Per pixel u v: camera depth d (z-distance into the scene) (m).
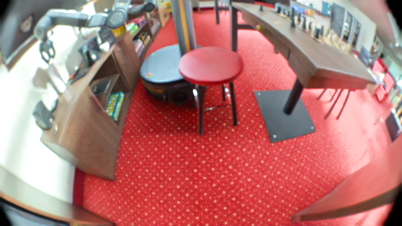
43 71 0.406
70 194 0.515
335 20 2.134
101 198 0.671
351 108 0.859
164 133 0.993
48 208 0.137
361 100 0.879
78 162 0.532
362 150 0.504
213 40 1.839
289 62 0.388
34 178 0.215
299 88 0.742
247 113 1.027
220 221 0.589
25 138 0.229
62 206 0.288
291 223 0.461
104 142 0.738
